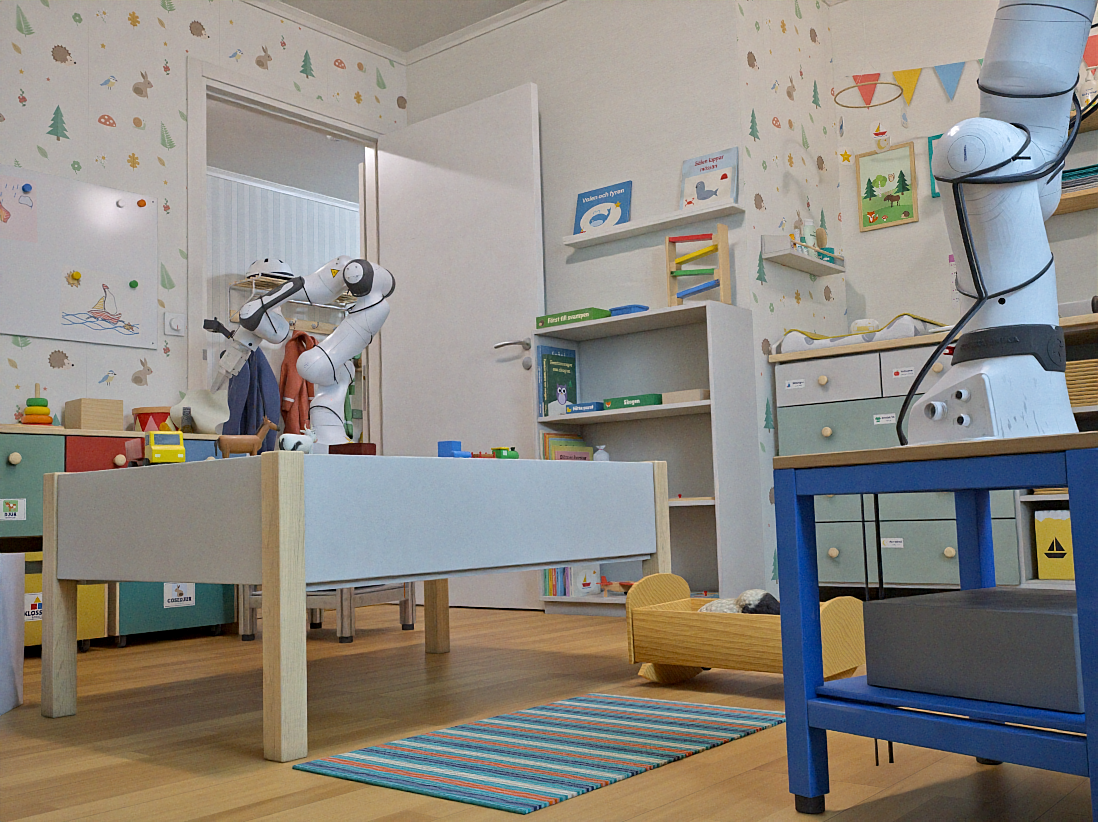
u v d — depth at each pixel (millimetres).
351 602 3307
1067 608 1179
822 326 4290
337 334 3545
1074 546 1055
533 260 4234
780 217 4090
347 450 2053
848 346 3698
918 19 4346
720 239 3804
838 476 1293
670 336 4032
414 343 4636
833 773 1514
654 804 1385
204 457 3569
